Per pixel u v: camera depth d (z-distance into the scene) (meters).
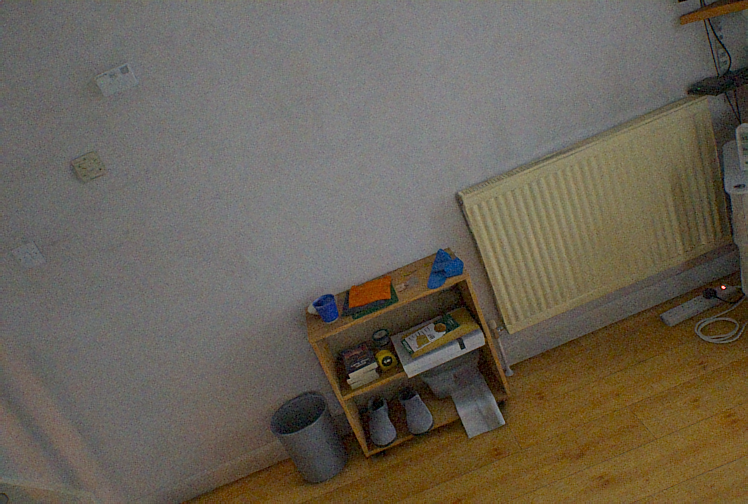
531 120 2.386
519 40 2.279
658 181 2.450
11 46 2.056
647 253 2.552
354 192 2.384
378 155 2.349
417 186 2.411
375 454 2.514
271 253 2.420
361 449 2.608
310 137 2.291
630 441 2.138
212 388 2.580
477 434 2.434
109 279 2.365
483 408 2.454
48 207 2.245
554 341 2.722
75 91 2.129
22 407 2.491
